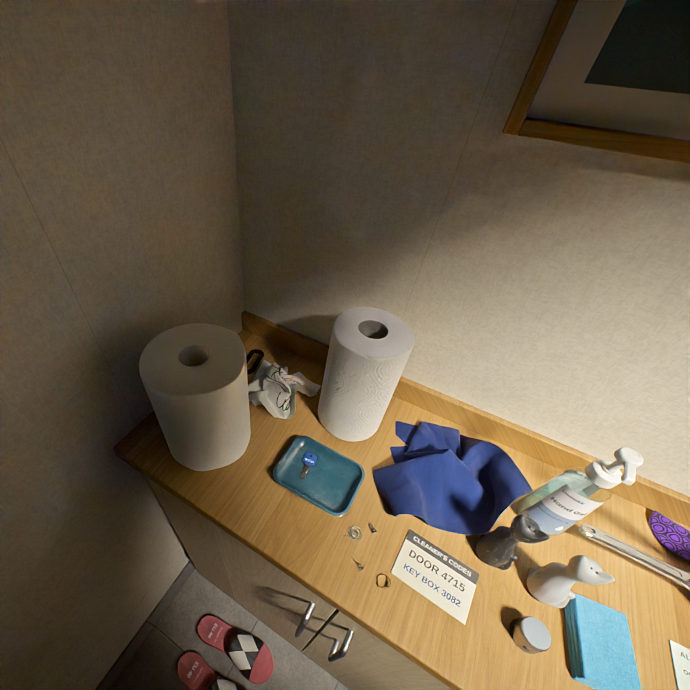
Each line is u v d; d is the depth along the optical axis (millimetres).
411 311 595
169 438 544
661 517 553
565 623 461
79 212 404
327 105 470
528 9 332
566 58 332
